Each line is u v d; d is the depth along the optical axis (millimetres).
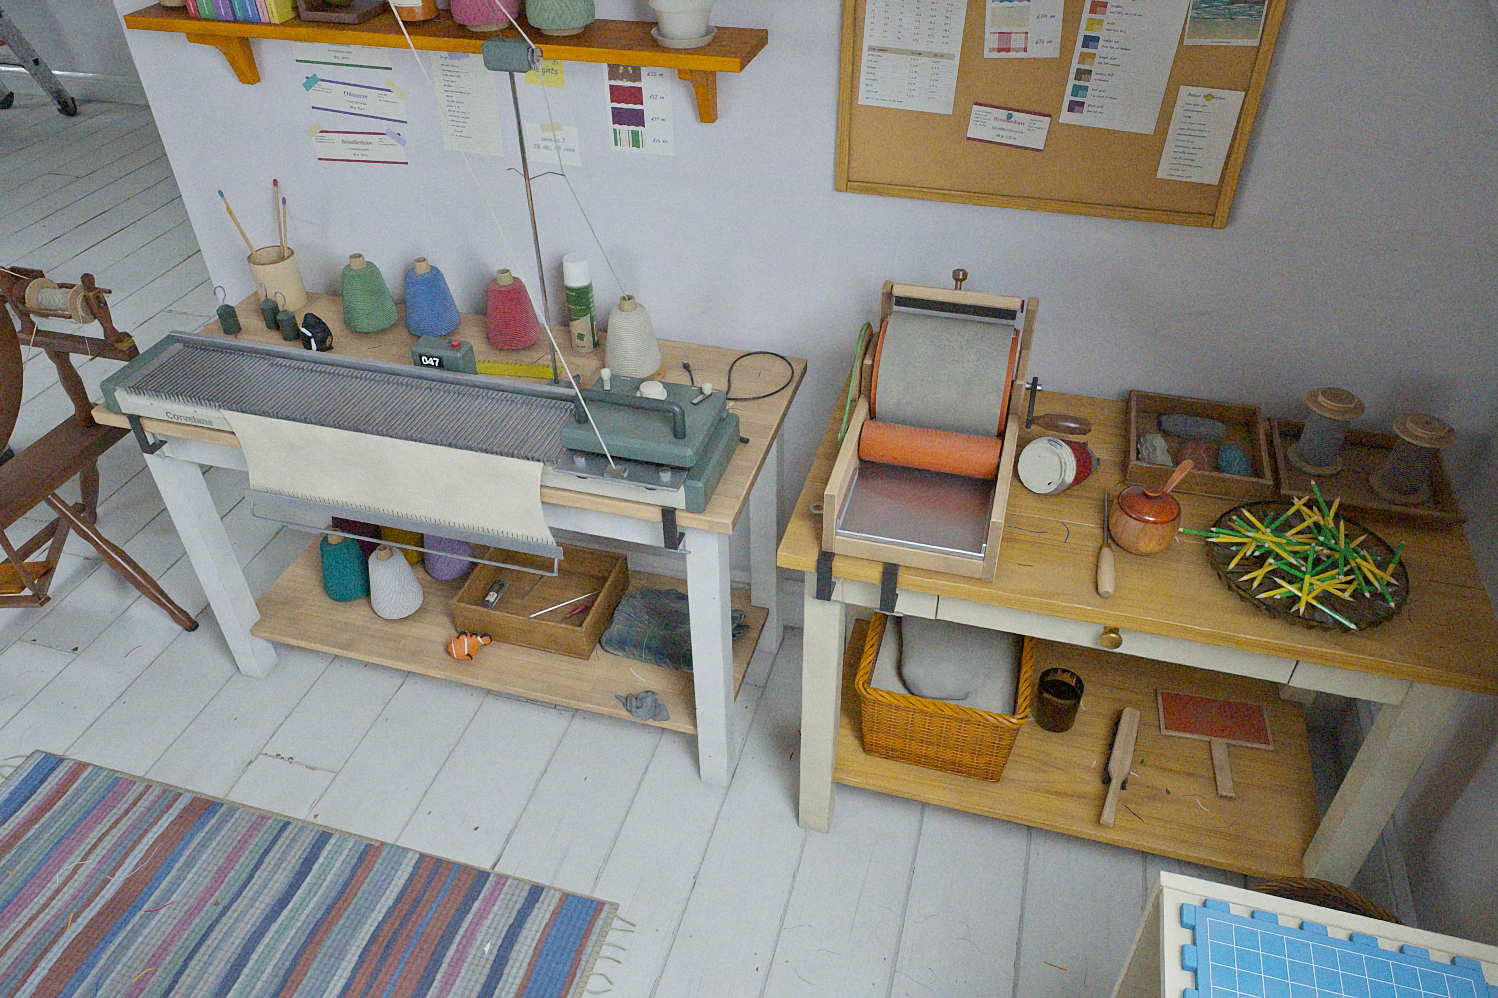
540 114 1892
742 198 1880
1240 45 1512
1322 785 2100
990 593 1514
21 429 3155
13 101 5492
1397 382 1750
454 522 1807
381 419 1767
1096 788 1912
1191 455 1705
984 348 1604
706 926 1887
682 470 1643
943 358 1610
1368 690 1490
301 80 1986
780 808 2078
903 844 2011
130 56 5352
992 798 1899
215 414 1826
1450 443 1563
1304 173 1601
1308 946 1099
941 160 1731
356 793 2120
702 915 1904
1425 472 1610
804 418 2127
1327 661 1421
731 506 1669
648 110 1830
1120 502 1544
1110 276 1779
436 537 2323
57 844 2033
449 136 1968
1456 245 1601
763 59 1725
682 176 1887
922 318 1660
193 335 1972
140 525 2793
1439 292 1648
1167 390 1873
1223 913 1129
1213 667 1543
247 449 1844
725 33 1676
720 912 1908
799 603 2415
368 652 2230
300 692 2331
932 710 1822
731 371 1983
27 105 5504
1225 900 1154
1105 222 1728
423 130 1978
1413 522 1603
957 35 1610
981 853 1993
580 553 2354
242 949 1861
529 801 2102
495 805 2094
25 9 5359
